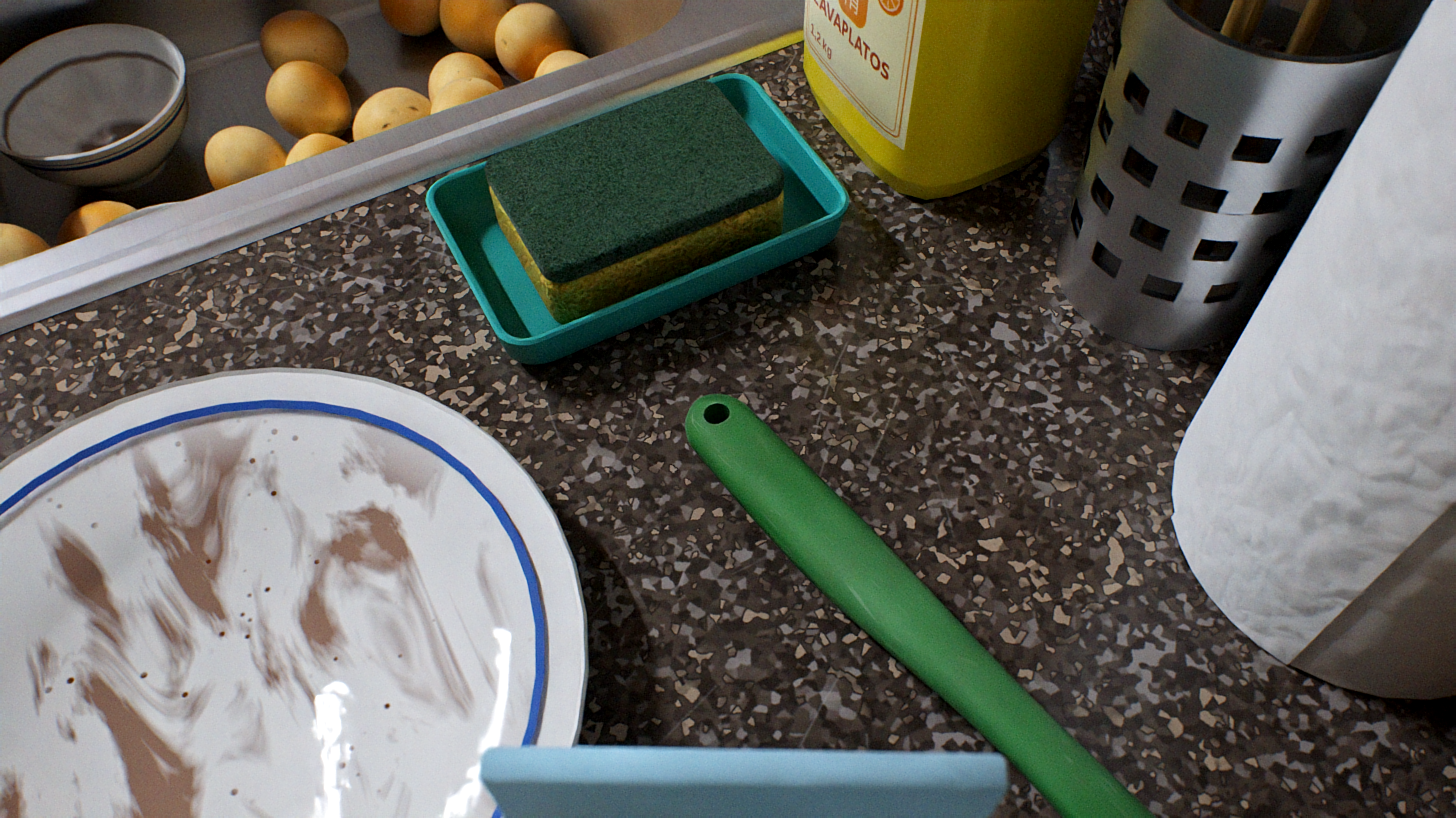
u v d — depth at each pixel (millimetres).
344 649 351
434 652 347
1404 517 280
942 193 453
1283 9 373
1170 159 348
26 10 691
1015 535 375
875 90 428
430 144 472
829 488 368
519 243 415
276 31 715
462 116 483
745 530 377
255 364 416
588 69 498
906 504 382
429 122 481
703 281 414
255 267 442
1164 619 359
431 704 338
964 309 427
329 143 651
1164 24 322
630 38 653
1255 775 332
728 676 350
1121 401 404
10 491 366
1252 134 328
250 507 374
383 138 476
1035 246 443
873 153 451
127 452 376
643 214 405
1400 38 334
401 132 478
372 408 382
